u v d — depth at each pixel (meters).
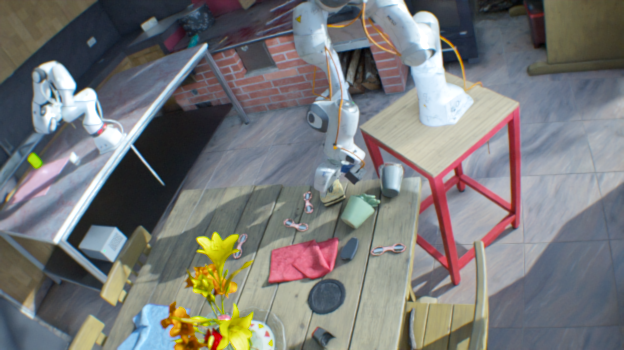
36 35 3.108
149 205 2.817
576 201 1.834
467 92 1.521
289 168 2.884
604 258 1.568
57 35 3.621
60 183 2.329
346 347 1.011
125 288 2.647
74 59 3.852
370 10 1.209
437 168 1.311
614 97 2.172
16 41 2.921
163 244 1.575
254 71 3.295
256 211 1.504
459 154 1.324
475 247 0.983
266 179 2.894
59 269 2.725
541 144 2.176
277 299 1.198
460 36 2.814
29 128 3.377
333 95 1.359
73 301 2.763
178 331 0.868
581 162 1.973
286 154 3.012
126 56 3.878
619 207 1.694
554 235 1.768
